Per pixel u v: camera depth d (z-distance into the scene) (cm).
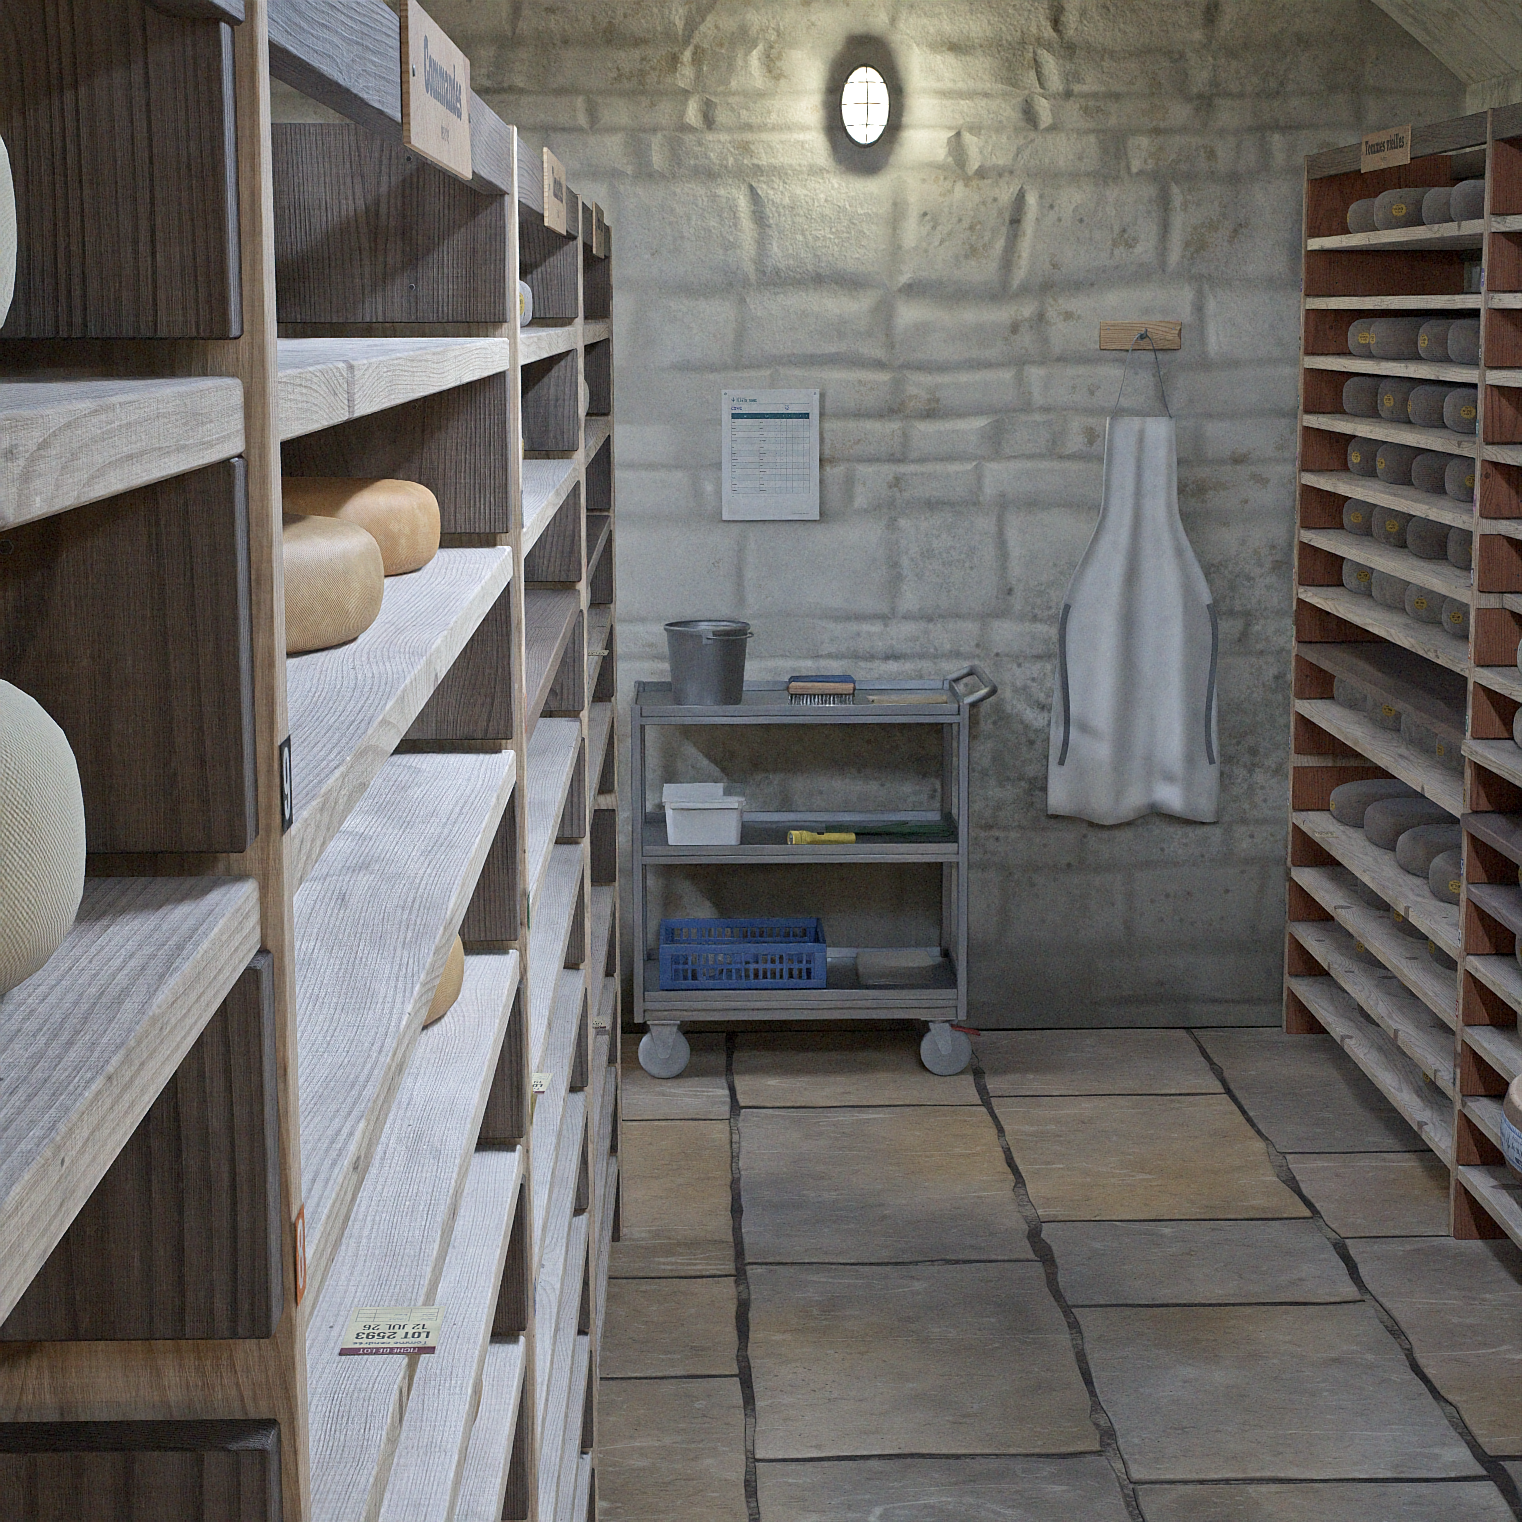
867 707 663.0
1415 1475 448.2
